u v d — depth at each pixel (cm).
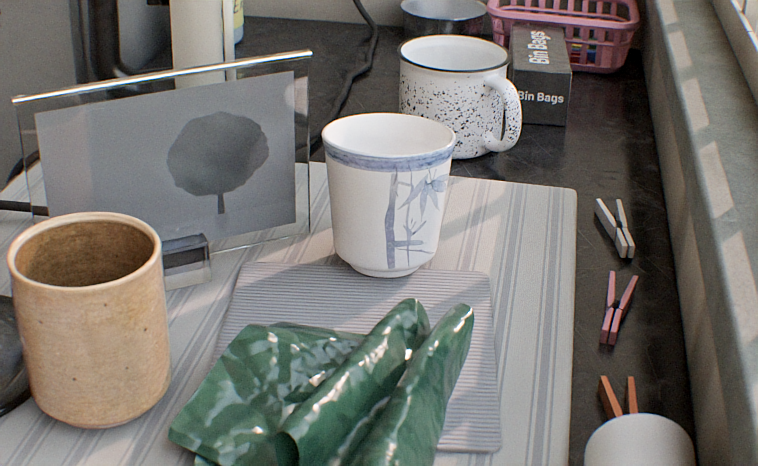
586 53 99.0
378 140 62.4
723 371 41.6
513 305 58.6
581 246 67.4
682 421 51.3
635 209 72.4
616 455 42.1
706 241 49.6
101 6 80.4
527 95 84.5
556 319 57.4
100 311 43.7
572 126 85.7
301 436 42.4
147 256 48.7
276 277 60.3
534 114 85.3
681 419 51.4
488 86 75.6
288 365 49.8
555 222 67.8
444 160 57.2
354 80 93.9
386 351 48.6
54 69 86.4
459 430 48.4
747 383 37.8
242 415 47.3
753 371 38.4
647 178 77.1
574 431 50.5
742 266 45.6
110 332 44.4
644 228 69.9
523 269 62.3
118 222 48.9
